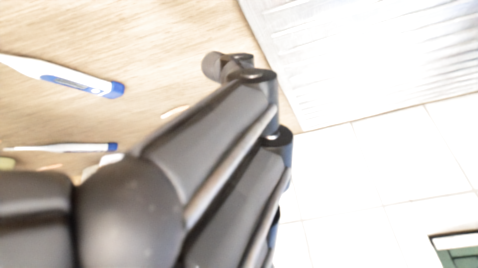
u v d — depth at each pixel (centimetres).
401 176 47.9
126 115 32.1
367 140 52.4
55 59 20.2
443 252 49.7
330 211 48.1
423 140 49.8
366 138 52.6
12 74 20.9
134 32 19.0
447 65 33.4
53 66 20.2
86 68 21.9
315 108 38.6
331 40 22.4
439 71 34.0
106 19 17.4
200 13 18.5
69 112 28.6
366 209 46.8
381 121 53.5
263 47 22.2
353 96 37.7
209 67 9.1
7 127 29.2
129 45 20.2
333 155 52.7
